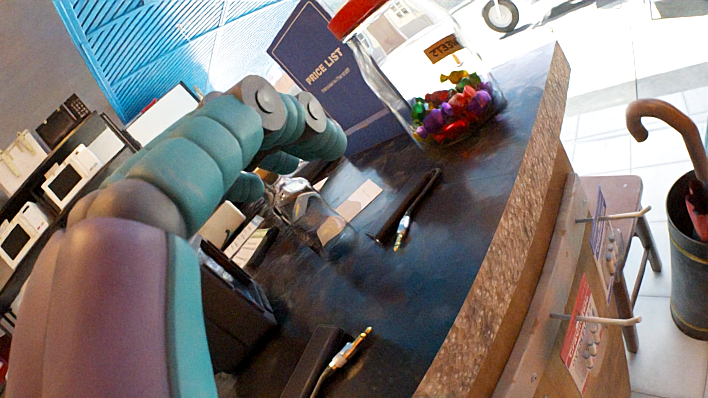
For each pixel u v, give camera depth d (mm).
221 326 219
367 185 339
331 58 392
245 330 225
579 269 276
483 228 163
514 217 166
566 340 174
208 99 78
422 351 131
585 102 1583
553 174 251
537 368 193
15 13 1420
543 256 226
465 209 188
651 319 644
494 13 3646
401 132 387
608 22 1948
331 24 239
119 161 2187
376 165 370
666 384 491
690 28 1127
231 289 225
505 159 193
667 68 1156
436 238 188
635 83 1317
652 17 1471
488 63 3385
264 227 554
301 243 354
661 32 1340
